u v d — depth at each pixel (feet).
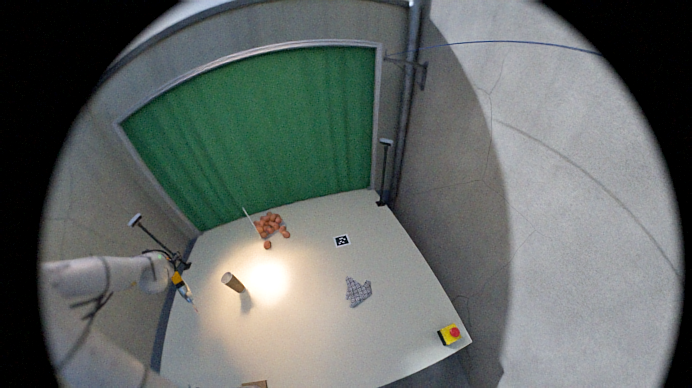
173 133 1.378
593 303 0.840
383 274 2.486
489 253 2.375
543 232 1.378
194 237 4.086
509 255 1.986
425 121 2.699
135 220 1.311
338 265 2.584
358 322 2.061
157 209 2.671
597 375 0.665
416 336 1.941
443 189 3.055
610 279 0.646
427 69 1.868
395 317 2.096
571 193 0.906
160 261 0.759
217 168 2.295
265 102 1.785
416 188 4.019
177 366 1.485
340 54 1.442
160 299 2.601
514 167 1.480
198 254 2.786
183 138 1.555
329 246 2.821
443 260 3.766
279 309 2.142
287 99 1.874
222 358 1.678
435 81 1.901
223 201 2.910
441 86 1.863
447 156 2.591
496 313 2.416
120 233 1.575
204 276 2.447
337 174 3.504
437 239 3.798
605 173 0.487
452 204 2.948
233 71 1.143
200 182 2.326
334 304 2.204
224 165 2.354
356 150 3.112
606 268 0.684
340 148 2.974
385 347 1.874
